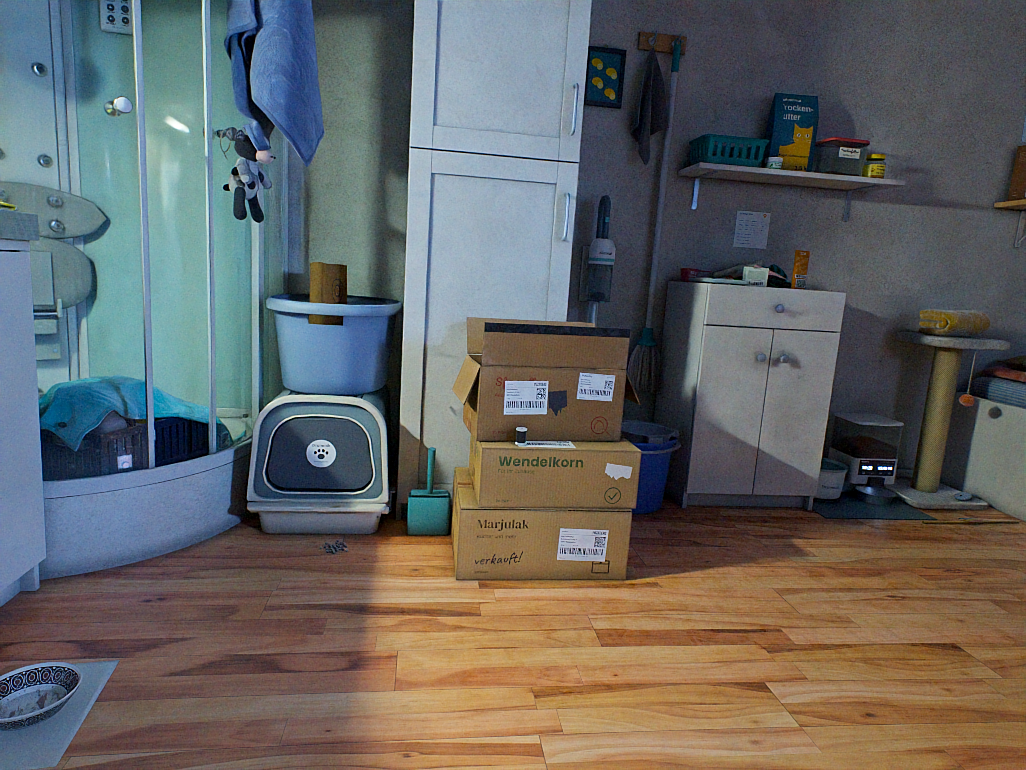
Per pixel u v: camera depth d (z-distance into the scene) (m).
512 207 1.884
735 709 1.222
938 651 1.477
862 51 2.482
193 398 2.322
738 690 1.280
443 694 1.207
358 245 2.354
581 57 1.831
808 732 1.174
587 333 1.657
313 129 1.789
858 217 2.594
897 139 2.561
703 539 2.023
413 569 1.693
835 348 2.246
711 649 1.416
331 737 1.082
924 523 2.307
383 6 2.231
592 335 1.662
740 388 2.224
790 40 2.439
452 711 1.163
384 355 1.993
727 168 2.286
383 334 1.947
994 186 2.650
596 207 2.447
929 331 2.517
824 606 1.647
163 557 1.674
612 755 1.083
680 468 2.319
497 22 1.793
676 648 1.410
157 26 2.111
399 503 2.003
